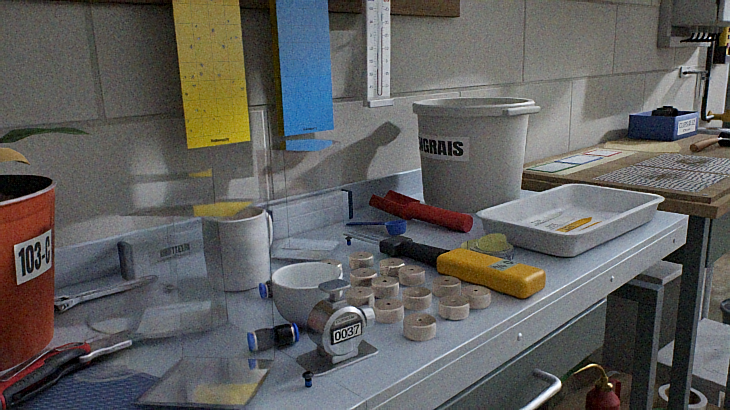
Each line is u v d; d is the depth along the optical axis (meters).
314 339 0.521
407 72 1.141
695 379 1.584
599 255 0.785
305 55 0.896
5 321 0.521
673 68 2.105
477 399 0.580
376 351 0.540
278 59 0.882
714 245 1.097
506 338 0.609
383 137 1.123
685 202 1.049
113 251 0.769
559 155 1.574
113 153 0.773
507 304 0.640
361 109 1.071
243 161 0.914
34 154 0.708
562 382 1.535
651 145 1.687
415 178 1.170
